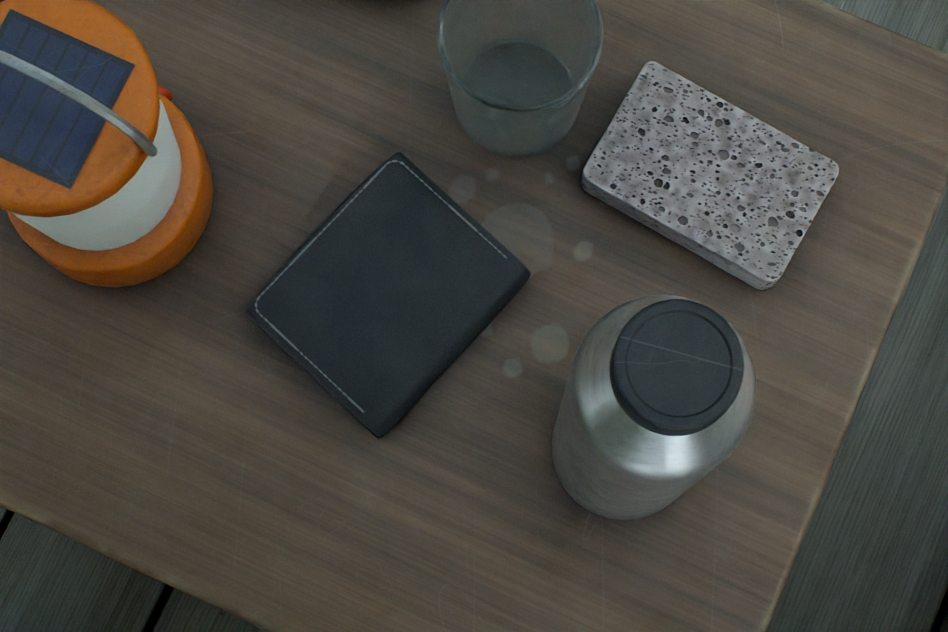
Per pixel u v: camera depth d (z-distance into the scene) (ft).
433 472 2.613
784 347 2.652
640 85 2.671
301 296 2.610
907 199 2.701
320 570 2.582
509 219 2.696
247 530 2.595
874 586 4.388
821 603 4.380
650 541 2.590
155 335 2.659
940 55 2.751
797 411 2.631
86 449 2.622
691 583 2.577
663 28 2.762
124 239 2.485
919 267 4.563
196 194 2.552
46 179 2.194
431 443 2.622
